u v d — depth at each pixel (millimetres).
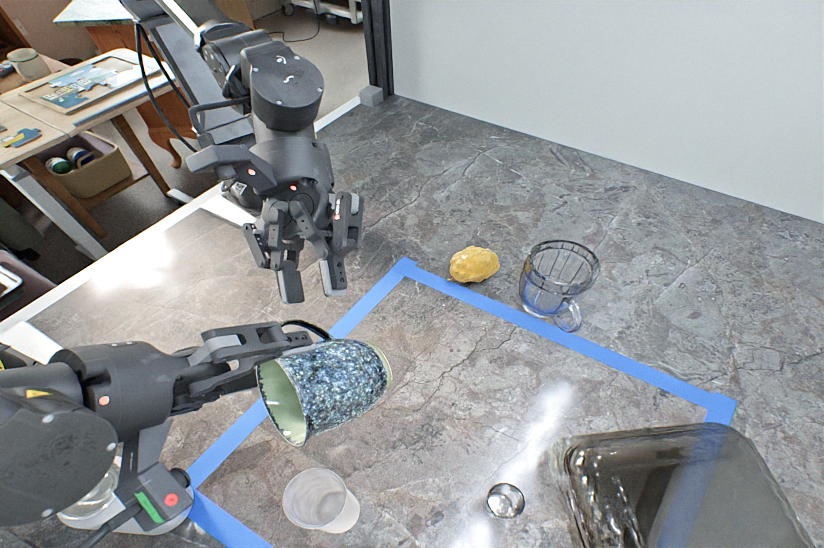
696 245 781
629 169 914
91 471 227
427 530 513
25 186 1372
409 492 539
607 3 726
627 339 666
